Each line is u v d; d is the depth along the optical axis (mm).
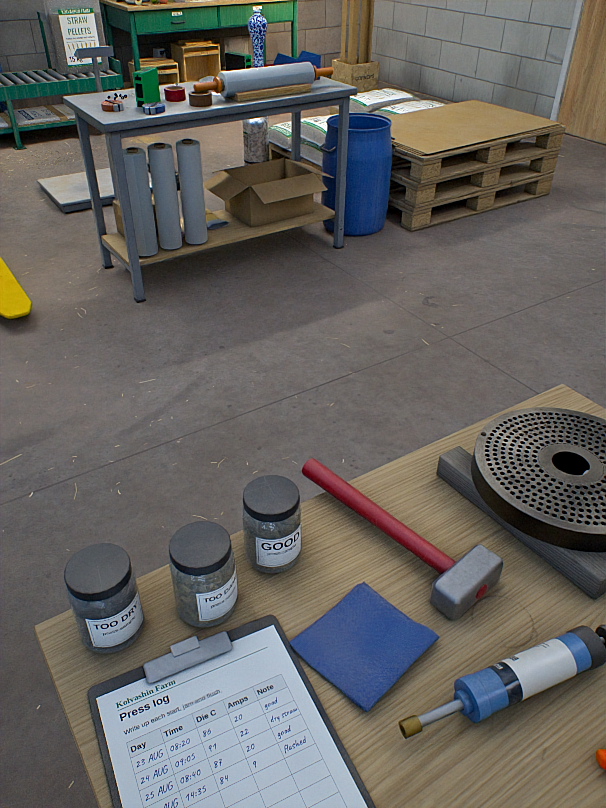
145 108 2883
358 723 714
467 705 698
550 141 4287
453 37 6368
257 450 2412
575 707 731
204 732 702
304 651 776
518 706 731
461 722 716
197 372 2812
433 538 921
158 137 5601
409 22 6771
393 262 3684
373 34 7254
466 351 2953
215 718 713
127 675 754
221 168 4968
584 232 4021
